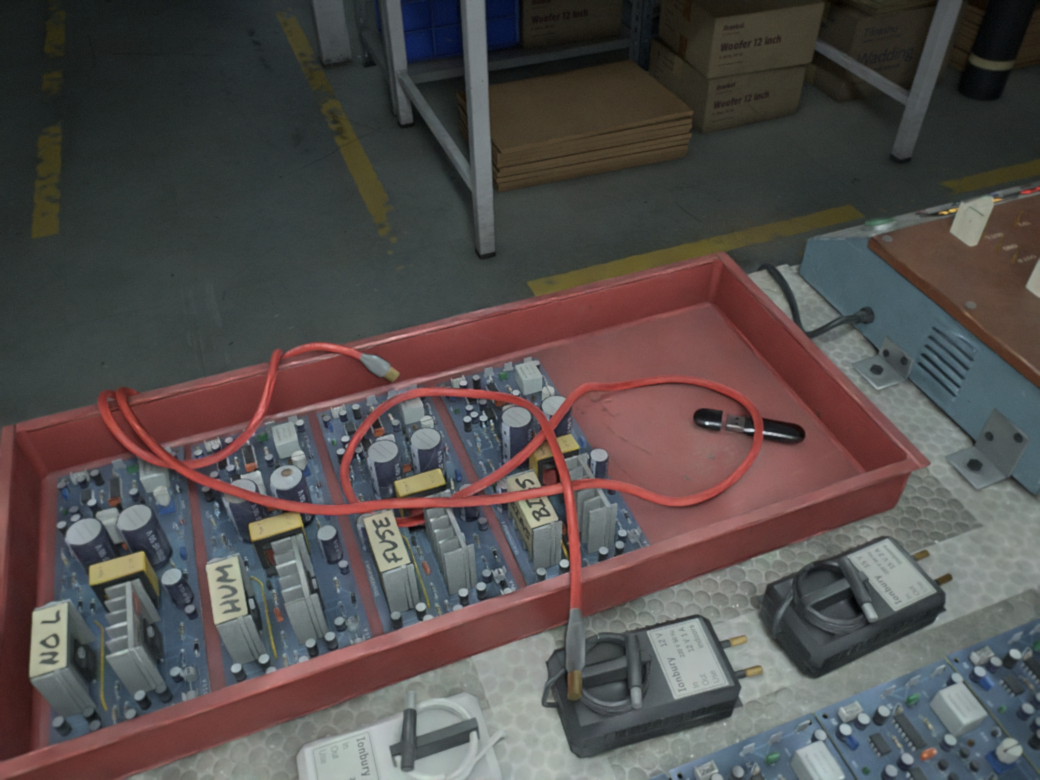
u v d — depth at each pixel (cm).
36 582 52.3
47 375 181.1
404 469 58.0
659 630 46.7
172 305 198.1
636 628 47.3
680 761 44.9
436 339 63.7
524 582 52.2
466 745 42.2
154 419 59.2
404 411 60.6
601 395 64.1
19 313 196.8
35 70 296.8
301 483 52.6
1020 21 251.9
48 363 183.9
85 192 236.0
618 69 257.9
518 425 55.9
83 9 339.5
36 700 47.0
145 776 44.7
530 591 46.4
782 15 237.8
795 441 59.6
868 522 56.0
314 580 49.2
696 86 251.1
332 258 211.1
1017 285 59.9
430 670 48.3
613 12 276.2
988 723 43.6
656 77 270.3
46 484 58.5
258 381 60.3
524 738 45.9
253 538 50.4
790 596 47.7
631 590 50.7
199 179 240.3
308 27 322.1
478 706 44.1
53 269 209.4
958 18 264.1
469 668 48.9
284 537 51.1
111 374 181.0
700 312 71.2
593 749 43.9
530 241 215.2
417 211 226.3
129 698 46.7
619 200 228.9
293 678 42.9
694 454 59.7
